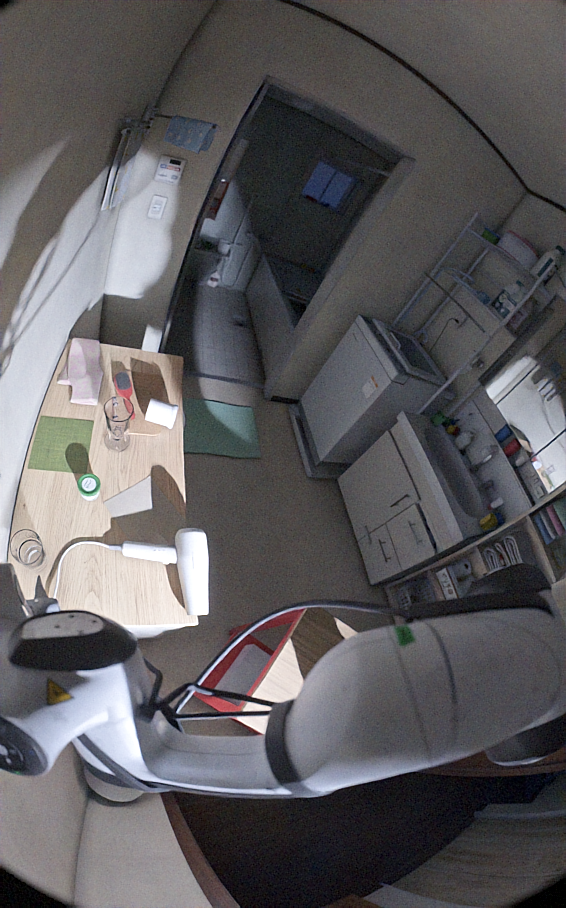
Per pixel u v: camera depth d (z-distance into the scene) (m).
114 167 0.647
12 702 0.090
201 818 0.609
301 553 1.764
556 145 0.583
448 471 1.723
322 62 0.691
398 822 0.760
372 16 0.375
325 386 2.118
